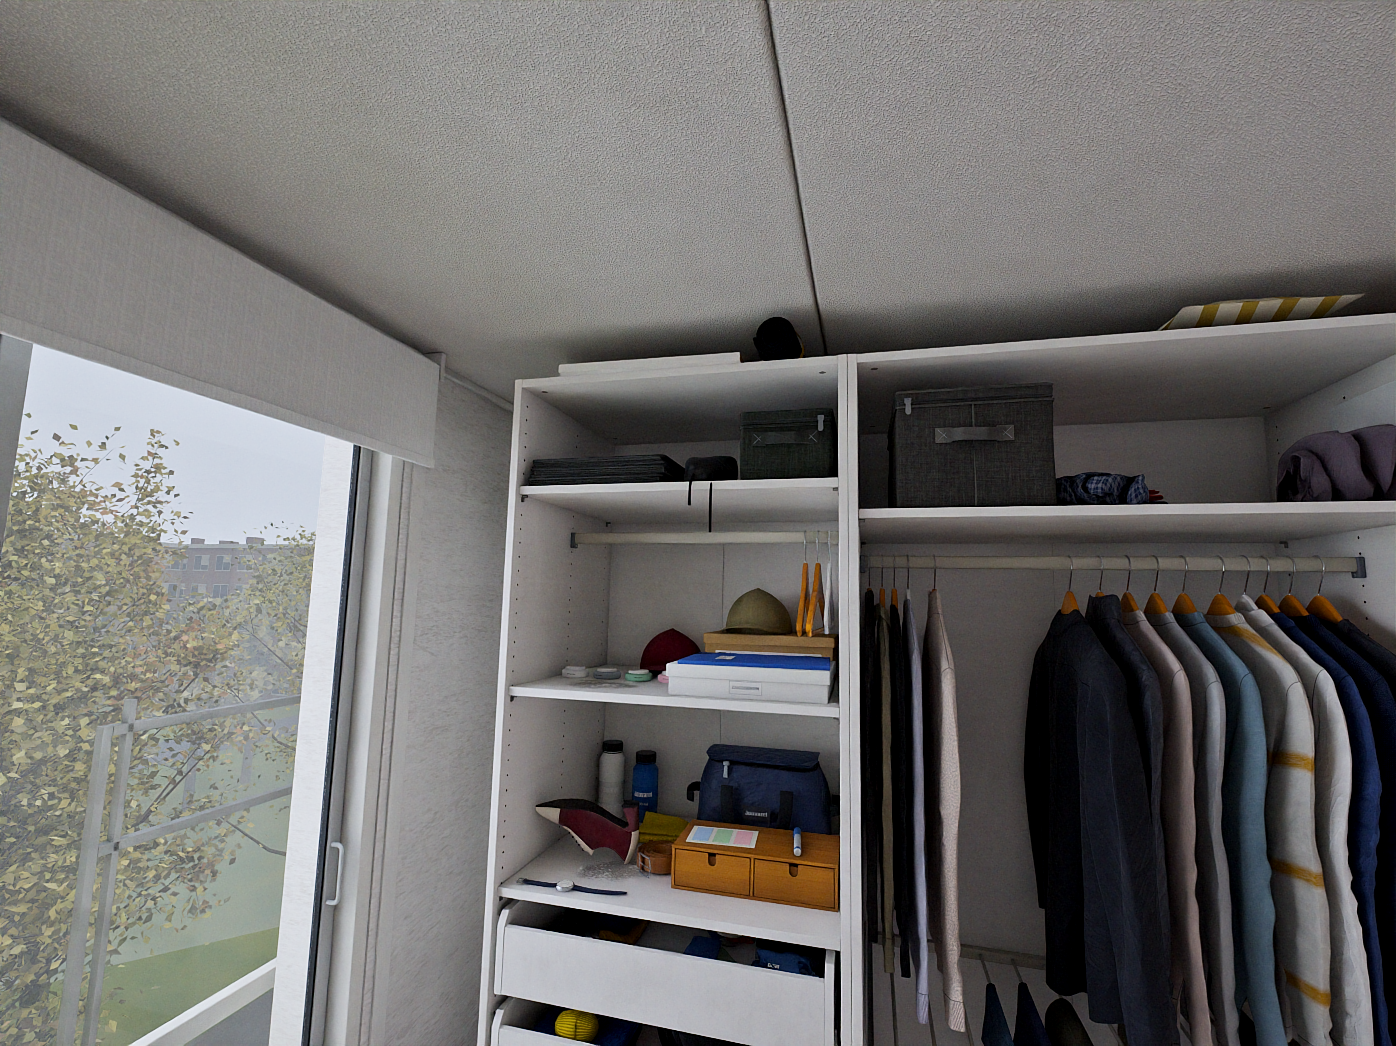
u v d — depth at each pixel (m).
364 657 1.490
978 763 1.652
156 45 0.720
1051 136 0.828
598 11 0.666
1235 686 1.142
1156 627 1.330
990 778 1.641
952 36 0.686
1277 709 1.128
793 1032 1.168
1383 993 1.017
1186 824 1.122
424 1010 1.625
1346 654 1.137
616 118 0.814
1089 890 1.182
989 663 1.674
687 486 1.359
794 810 1.531
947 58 0.714
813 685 1.275
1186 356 1.218
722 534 1.613
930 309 1.319
